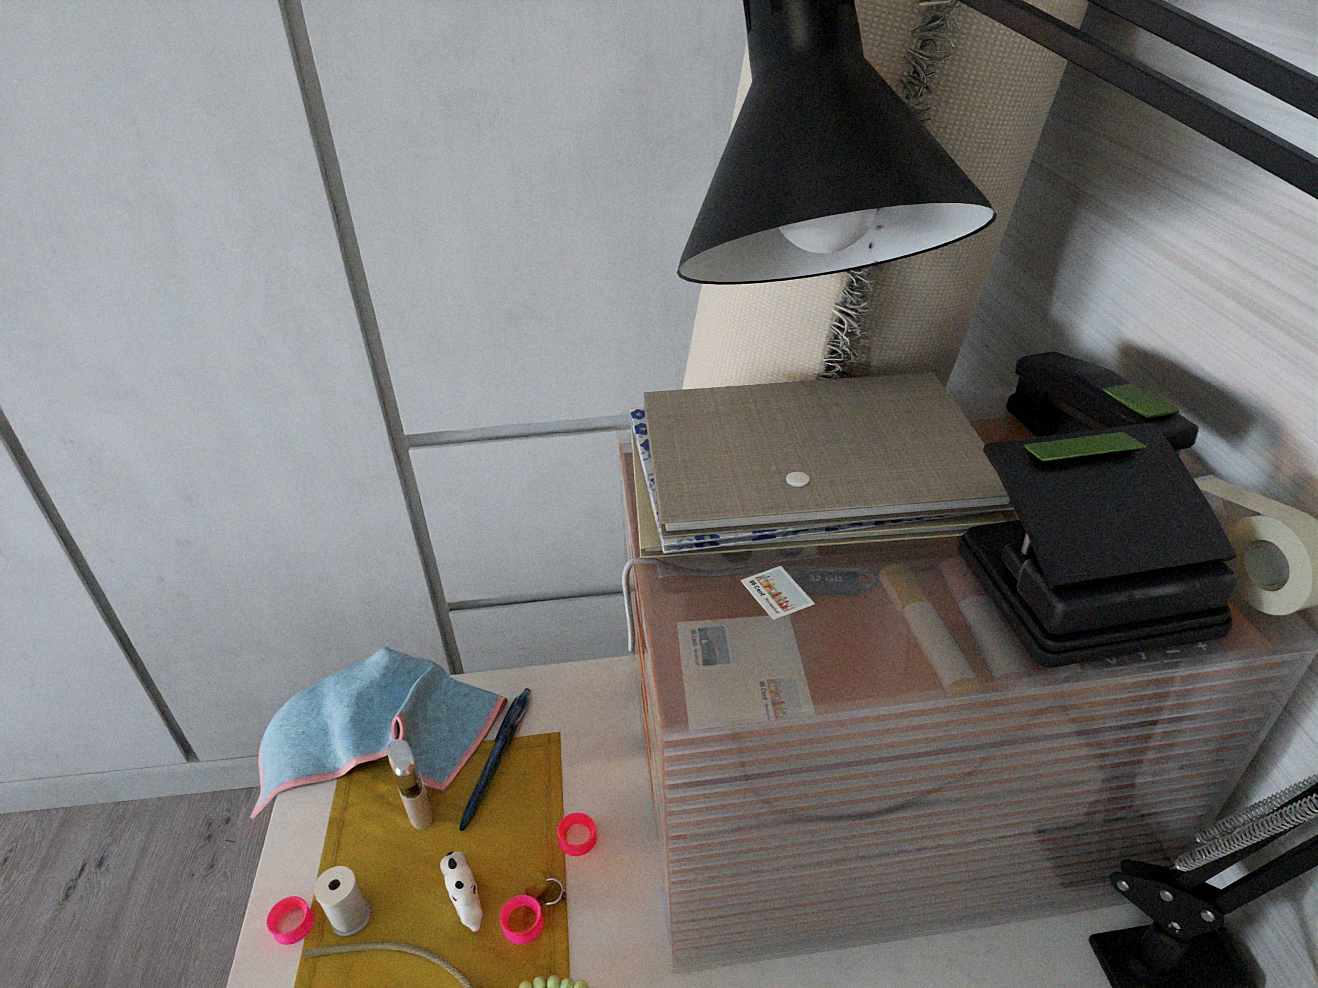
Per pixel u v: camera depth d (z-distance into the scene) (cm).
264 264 97.1
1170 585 41.4
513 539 124.9
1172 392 57.7
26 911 134.8
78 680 130.6
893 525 50.2
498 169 94.3
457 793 67.1
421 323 103.7
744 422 56.3
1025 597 43.5
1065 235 68.5
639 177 96.7
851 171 40.1
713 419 56.7
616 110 92.2
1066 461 44.7
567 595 135.7
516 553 126.5
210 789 152.1
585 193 97.0
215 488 113.6
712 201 44.6
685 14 87.5
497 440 115.2
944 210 49.9
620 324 107.1
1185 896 49.0
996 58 51.3
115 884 138.5
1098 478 44.2
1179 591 41.4
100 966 127.6
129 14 81.2
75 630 124.8
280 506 116.6
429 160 92.8
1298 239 46.0
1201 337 54.4
